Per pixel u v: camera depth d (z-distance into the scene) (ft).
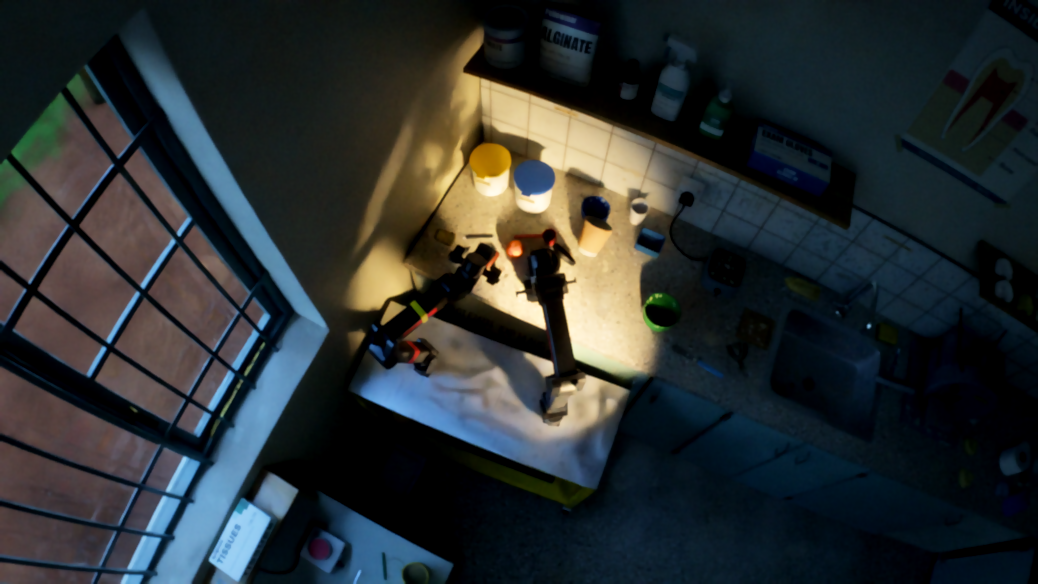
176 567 4.373
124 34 2.310
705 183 6.129
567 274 6.499
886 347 6.193
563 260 6.574
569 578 7.702
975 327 5.571
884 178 4.812
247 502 4.725
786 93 4.665
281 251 4.143
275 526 4.827
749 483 7.863
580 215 6.844
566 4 4.979
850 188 4.886
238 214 3.833
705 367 6.025
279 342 5.420
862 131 4.534
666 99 4.891
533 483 7.626
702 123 4.944
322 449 6.418
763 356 6.126
